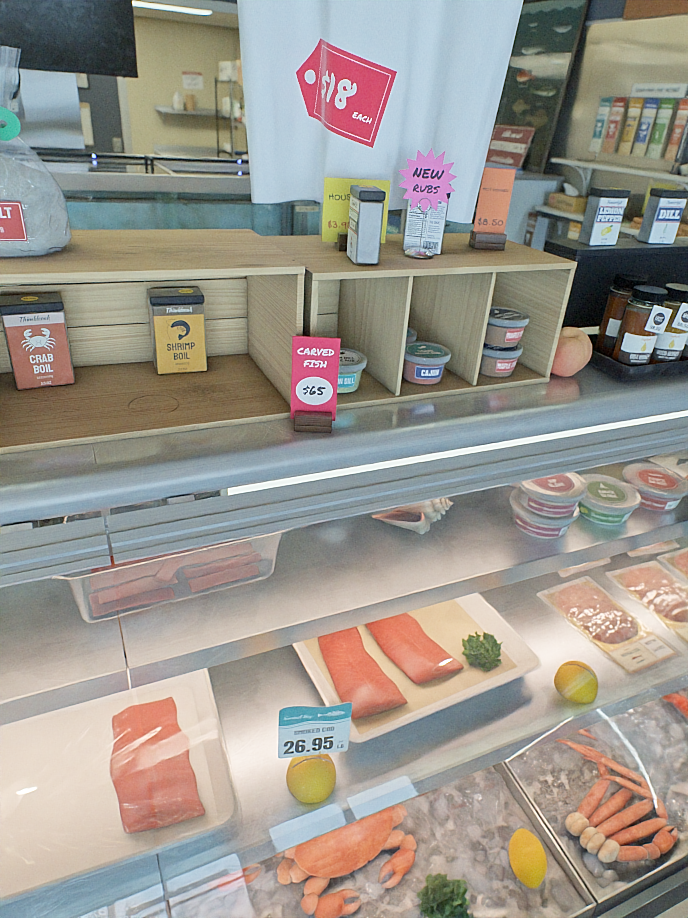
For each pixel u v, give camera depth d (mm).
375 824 1007
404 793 857
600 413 986
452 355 1025
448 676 1012
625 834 1055
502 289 1101
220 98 9041
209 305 979
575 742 1236
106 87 5553
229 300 988
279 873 962
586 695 983
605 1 3258
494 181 958
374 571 986
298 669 1009
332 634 1051
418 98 898
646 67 3096
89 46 2220
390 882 976
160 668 810
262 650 871
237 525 744
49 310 831
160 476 727
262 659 1022
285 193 973
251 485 865
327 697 939
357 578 968
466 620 1126
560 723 953
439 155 846
